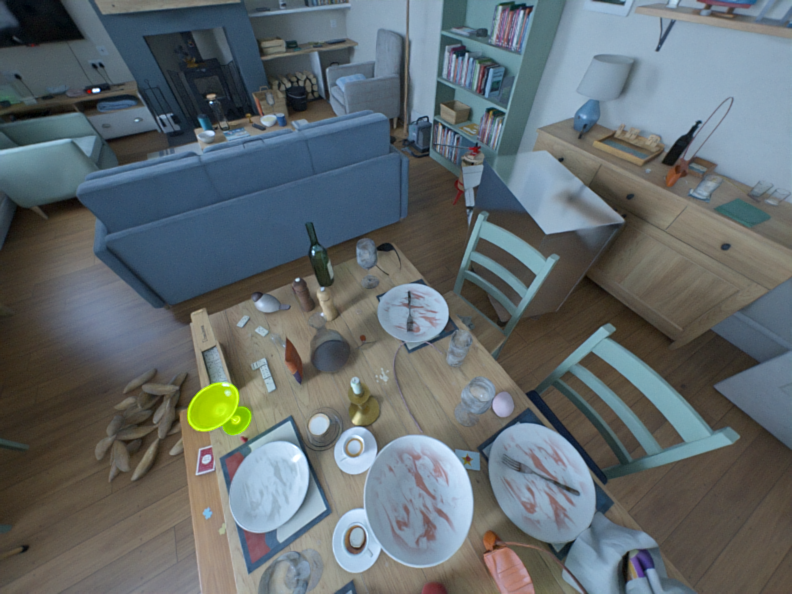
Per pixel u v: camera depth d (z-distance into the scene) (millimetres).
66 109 3585
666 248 1657
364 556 691
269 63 4289
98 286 2241
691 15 1380
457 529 671
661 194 1571
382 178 2189
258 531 709
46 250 2497
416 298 1166
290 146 1839
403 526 715
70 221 2743
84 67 3461
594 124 1929
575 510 736
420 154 3487
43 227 2691
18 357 1874
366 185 2158
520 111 2384
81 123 2852
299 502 745
